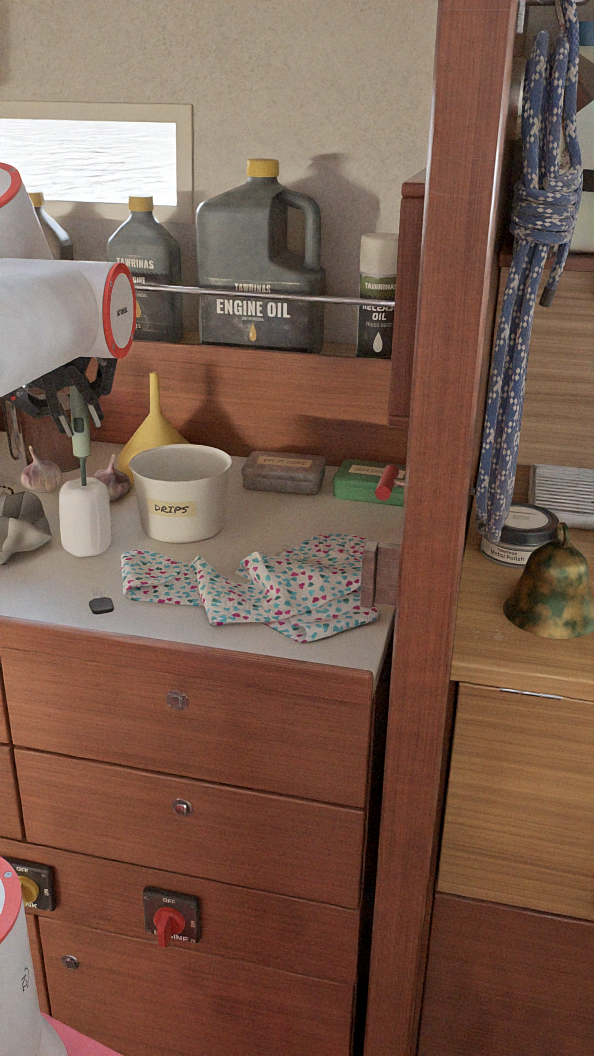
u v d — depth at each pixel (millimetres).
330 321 1555
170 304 1494
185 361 1418
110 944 1186
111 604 1039
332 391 1383
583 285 1272
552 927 1054
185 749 1021
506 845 1001
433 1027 1167
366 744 960
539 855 996
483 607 1016
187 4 1434
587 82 826
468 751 963
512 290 772
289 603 1031
